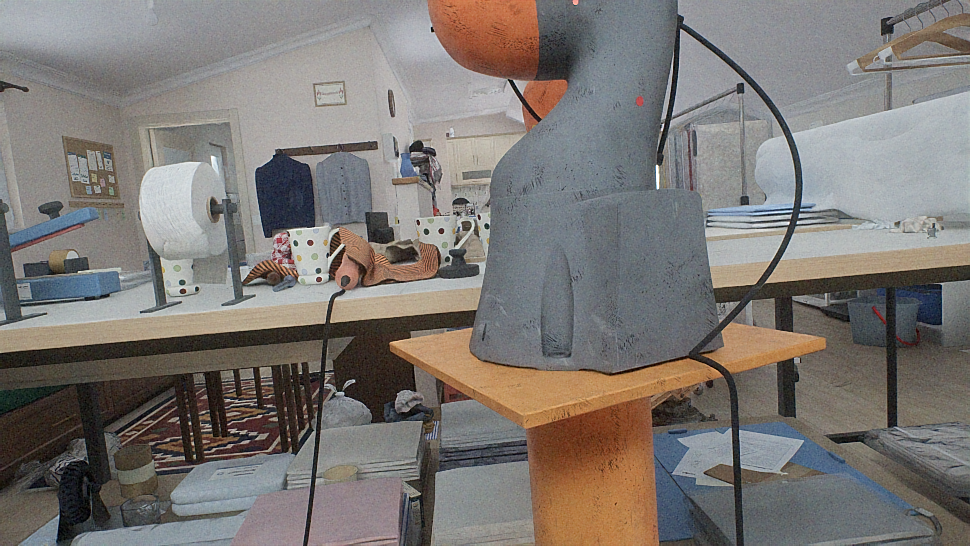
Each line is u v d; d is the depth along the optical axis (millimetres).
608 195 547
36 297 1215
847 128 1469
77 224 1237
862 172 1404
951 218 3471
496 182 608
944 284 3510
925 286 3831
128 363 1445
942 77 3981
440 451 1614
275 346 1456
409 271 1194
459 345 681
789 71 4853
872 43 3970
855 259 928
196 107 5177
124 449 1841
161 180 910
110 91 4880
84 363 1441
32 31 3614
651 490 634
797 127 5716
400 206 2916
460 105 10243
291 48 5143
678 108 6891
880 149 1341
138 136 5176
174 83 5120
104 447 1940
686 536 1343
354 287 1048
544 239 563
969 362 3227
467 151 12129
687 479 1610
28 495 2537
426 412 2869
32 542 1583
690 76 5723
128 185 5189
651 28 556
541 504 641
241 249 7662
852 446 2333
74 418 3049
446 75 7564
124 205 5100
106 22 3797
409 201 2916
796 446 1754
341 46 5175
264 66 5165
